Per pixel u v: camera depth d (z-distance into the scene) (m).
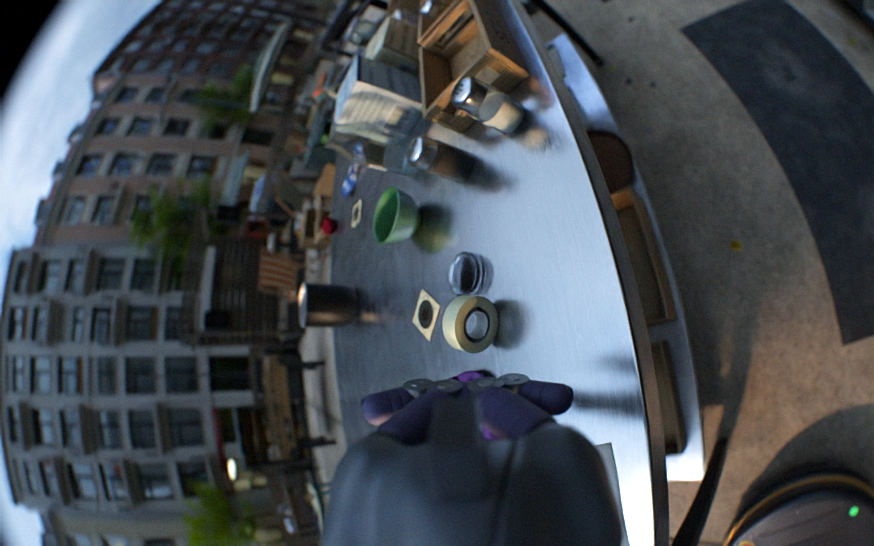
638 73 0.973
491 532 0.067
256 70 4.905
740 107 0.710
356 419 0.635
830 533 0.355
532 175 0.283
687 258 0.935
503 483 0.080
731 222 0.811
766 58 0.567
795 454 0.634
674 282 0.748
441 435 0.077
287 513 4.611
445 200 0.386
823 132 0.499
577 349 0.252
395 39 0.416
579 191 0.247
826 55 0.370
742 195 0.771
